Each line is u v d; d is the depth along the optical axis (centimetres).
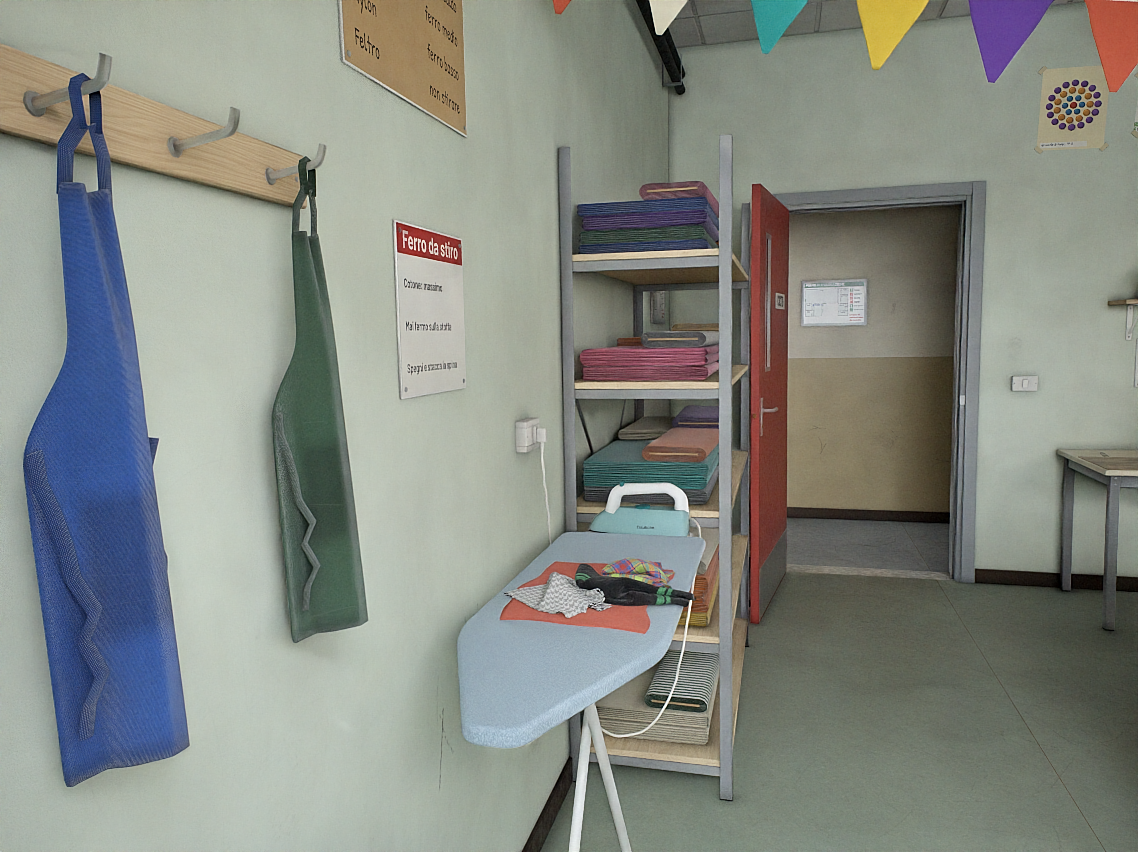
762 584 408.7
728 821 242.5
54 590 71.6
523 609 160.3
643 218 250.1
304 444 105.2
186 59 94.3
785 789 258.8
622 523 223.8
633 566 173.9
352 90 129.9
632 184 368.7
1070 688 328.8
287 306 113.1
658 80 441.3
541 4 229.7
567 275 249.0
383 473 140.4
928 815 244.6
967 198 446.8
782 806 249.7
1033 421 449.7
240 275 103.4
